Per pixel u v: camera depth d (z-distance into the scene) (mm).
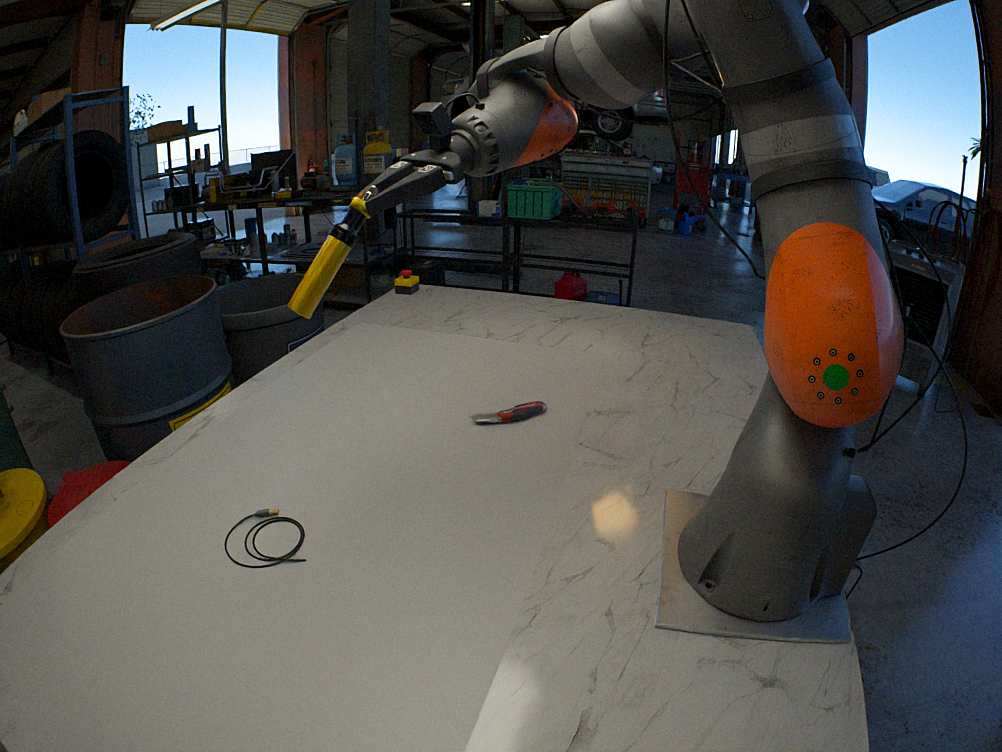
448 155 596
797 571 522
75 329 1256
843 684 435
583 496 803
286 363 1237
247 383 1131
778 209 421
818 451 509
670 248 6178
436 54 12042
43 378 2599
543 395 1110
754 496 534
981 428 2193
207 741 370
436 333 1428
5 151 2149
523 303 1685
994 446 1999
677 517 737
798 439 525
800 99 364
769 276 446
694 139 22512
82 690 363
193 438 906
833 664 466
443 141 602
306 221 4144
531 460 892
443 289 1819
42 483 987
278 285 2168
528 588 628
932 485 1780
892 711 872
